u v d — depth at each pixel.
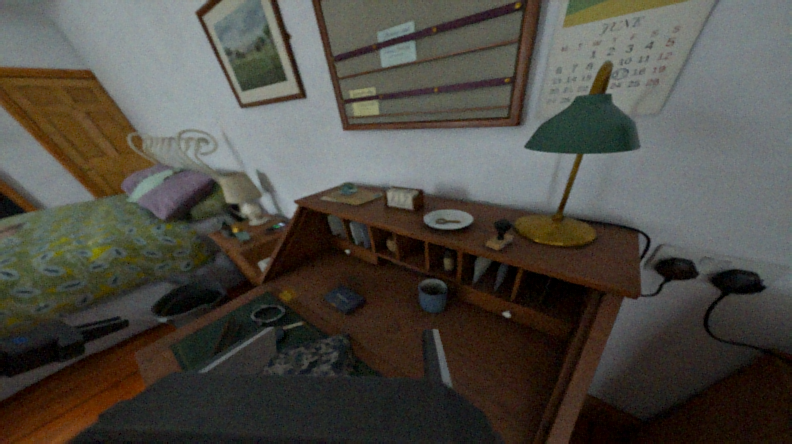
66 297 1.117
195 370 0.099
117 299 1.311
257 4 0.728
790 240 0.378
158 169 2.049
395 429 0.060
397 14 0.513
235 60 0.949
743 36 0.307
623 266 0.368
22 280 1.043
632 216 0.481
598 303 0.363
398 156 0.746
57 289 1.095
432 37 0.499
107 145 2.746
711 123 0.360
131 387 1.134
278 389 0.074
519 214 0.561
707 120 0.360
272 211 1.686
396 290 0.692
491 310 0.590
